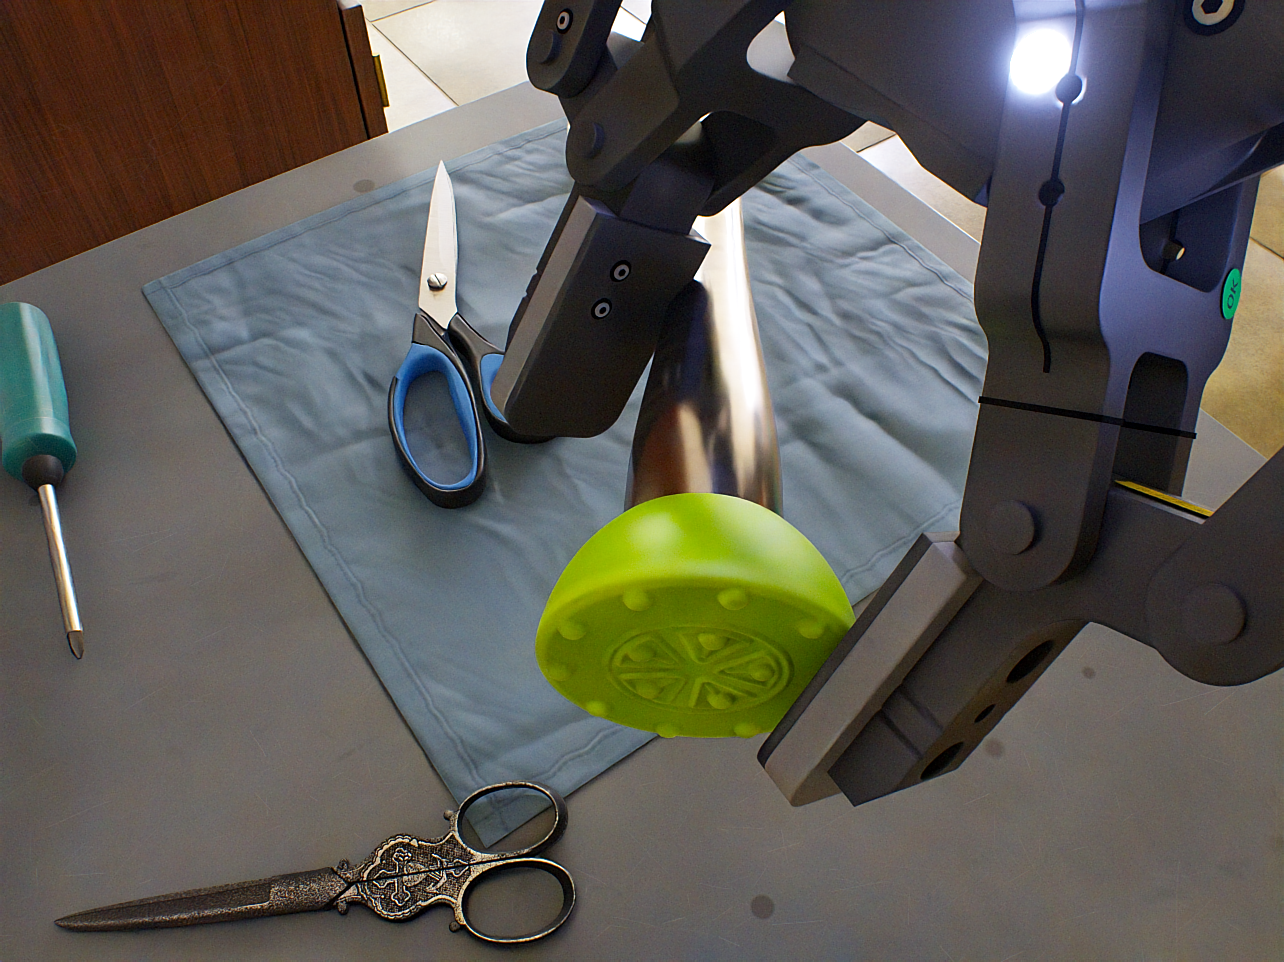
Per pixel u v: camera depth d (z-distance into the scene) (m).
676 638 0.119
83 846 0.344
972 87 0.101
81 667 0.385
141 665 0.386
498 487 0.437
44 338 0.464
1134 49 0.084
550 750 0.367
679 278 0.158
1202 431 0.460
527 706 0.377
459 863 0.338
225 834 0.348
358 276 0.517
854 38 0.112
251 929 0.329
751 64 0.127
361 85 0.876
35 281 0.517
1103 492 0.094
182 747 0.367
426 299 0.495
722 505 0.120
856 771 0.115
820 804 0.356
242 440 0.452
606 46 0.148
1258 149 0.096
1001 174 0.092
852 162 0.578
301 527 0.424
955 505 0.433
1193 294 0.100
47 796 0.355
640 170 0.141
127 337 0.492
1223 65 0.084
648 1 2.134
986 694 0.107
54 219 0.792
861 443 0.453
